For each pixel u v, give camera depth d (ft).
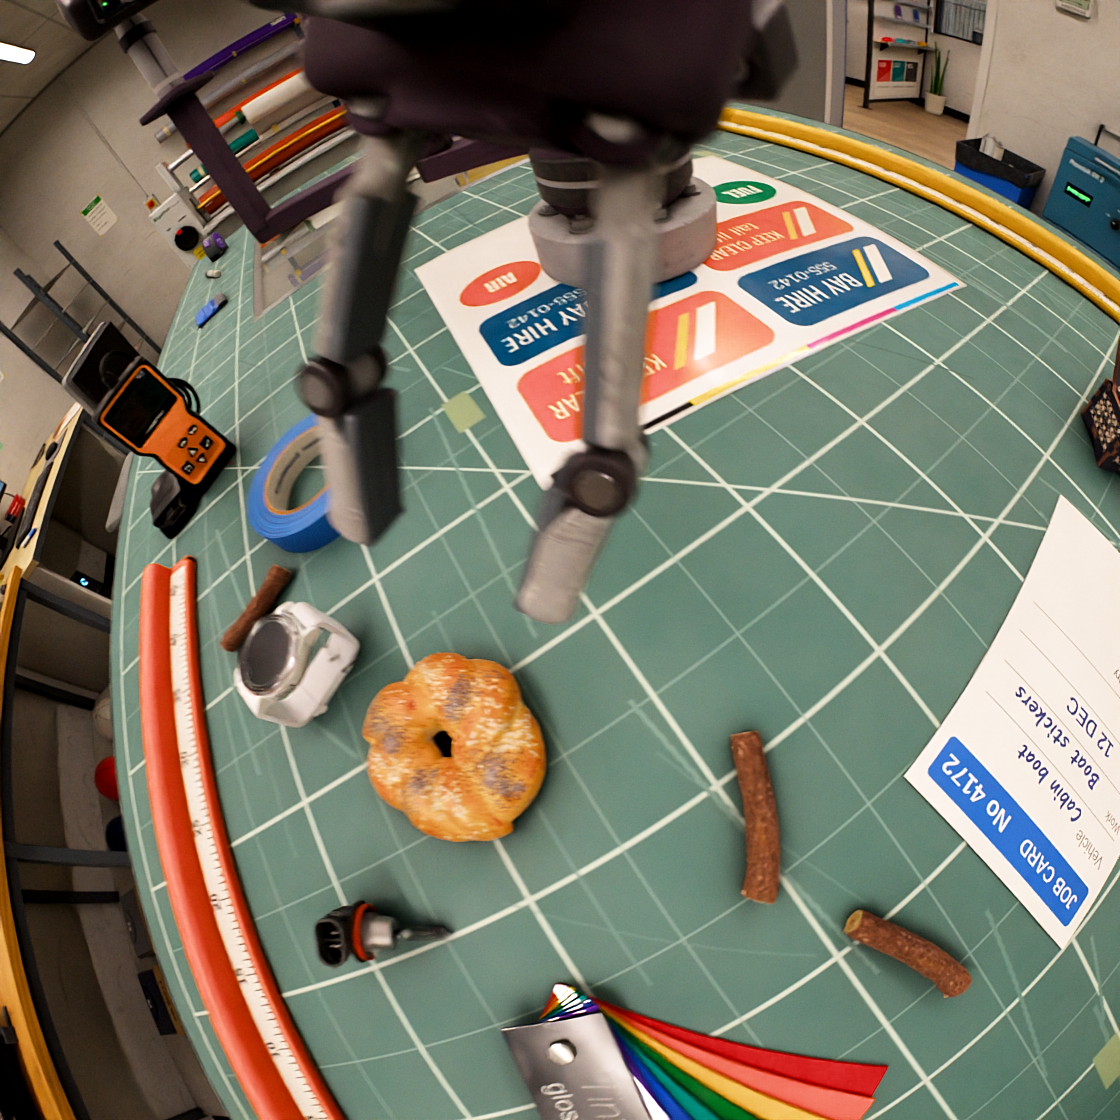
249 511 0.973
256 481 1.017
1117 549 0.516
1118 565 0.503
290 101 4.801
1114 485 0.560
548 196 0.982
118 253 6.889
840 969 0.425
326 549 0.954
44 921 1.987
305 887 0.641
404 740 0.637
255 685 0.639
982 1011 0.308
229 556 1.043
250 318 1.787
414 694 0.662
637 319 0.184
